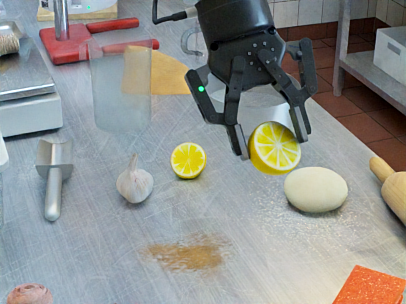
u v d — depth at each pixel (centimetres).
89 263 99.3
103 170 119.9
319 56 394.6
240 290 95.1
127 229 106.2
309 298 93.8
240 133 75.9
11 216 108.3
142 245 103.0
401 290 88.6
